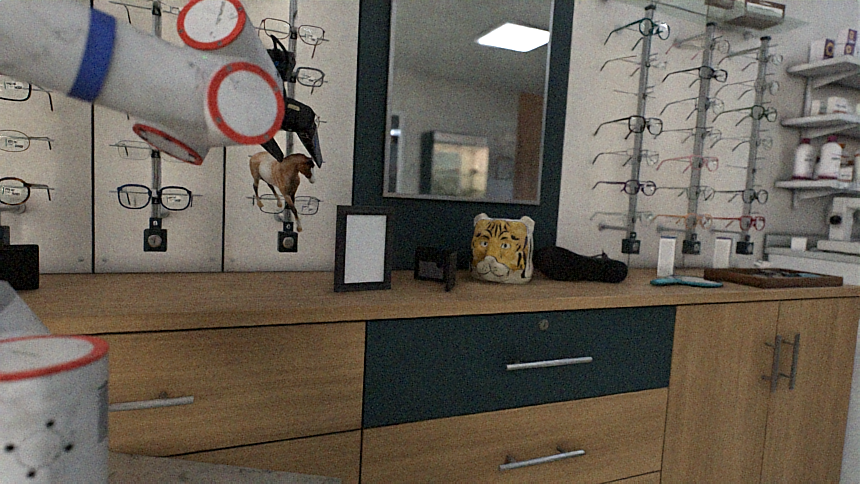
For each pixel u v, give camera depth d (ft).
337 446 3.077
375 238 3.524
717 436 4.489
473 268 4.284
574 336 3.732
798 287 4.821
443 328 3.289
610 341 3.878
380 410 3.168
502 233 4.100
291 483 2.039
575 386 3.783
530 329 3.567
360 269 3.484
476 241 4.214
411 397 3.245
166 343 2.645
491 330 3.438
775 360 4.537
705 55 5.251
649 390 4.099
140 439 2.641
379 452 3.193
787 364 4.792
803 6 6.465
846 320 5.106
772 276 4.911
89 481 1.389
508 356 3.515
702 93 5.274
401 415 3.229
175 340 2.660
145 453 2.657
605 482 4.019
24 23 1.220
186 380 2.701
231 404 2.805
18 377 1.227
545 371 3.657
